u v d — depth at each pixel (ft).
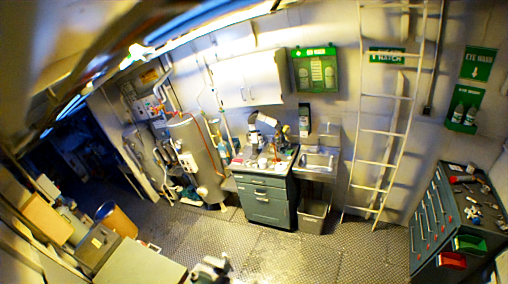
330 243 6.269
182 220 9.634
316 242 6.503
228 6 1.362
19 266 2.269
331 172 4.731
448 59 1.760
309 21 2.966
